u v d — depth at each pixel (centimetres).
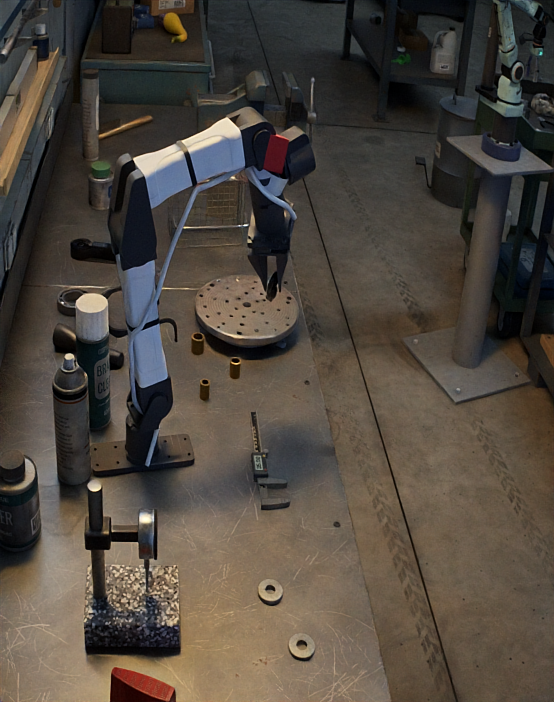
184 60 318.2
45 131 238.6
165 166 133.7
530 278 386.9
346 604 135.5
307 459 162.6
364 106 640.6
